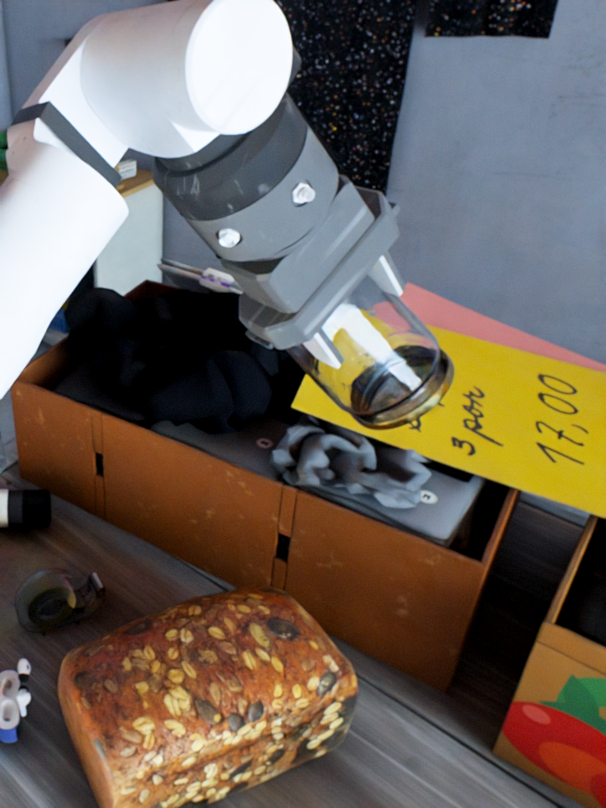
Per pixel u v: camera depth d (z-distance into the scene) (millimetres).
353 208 454
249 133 392
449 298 1815
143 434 814
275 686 596
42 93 413
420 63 1655
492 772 629
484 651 725
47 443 941
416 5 1570
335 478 704
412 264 1849
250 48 344
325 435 737
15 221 365
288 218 415
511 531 852
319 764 648
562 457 692
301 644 624
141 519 880
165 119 372
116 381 862
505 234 1666
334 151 1847
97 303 924
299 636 630
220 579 834
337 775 639
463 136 1649
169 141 392
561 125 1508
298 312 466
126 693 592
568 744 584
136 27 373
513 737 619
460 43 1582
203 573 844
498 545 710
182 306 956
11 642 789
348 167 1828
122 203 376
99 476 901
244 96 350
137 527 892
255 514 754
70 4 2322
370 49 1676
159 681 599
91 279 2691
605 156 1475
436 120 1677
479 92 1592
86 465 907
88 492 928
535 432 717
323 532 705
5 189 378
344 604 726
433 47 1623
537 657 573
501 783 620
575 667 554
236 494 759
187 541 842
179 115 358
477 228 1704
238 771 607
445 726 666
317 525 706
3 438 2170
